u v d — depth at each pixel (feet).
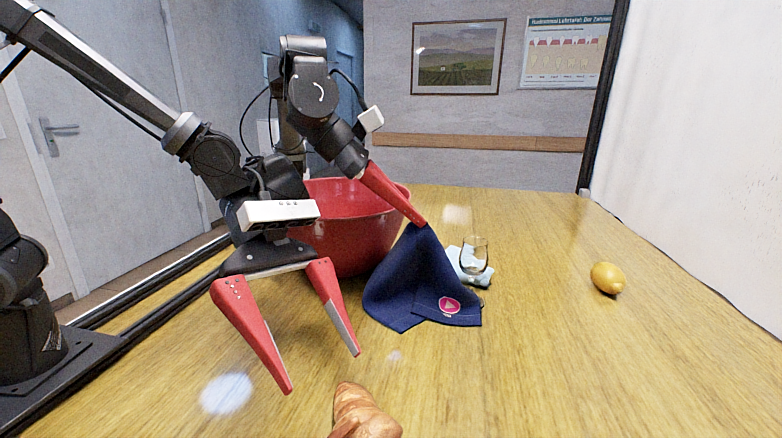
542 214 3.130
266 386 1.243
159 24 7.949
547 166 10.255
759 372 1.315
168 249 8.706
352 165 1.332
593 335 1.519
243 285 1.086
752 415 1.135
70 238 6.399
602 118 3.455
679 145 2.277
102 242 7.029
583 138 9.722
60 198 6.211
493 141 10.328
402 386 1.245
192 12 8.866
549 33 9.112
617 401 1.186
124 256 7.532
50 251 6.109
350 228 1.654
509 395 1.209
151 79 7.854
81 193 6.557
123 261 7.518
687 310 1.702
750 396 1.208
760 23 1.719
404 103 10.633
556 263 2.189
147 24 7.649
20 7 0.903
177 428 1.083
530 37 9.244
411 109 10.643
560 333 1.531
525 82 9.632
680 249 2.176
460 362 1.360
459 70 9.919
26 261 1.133
